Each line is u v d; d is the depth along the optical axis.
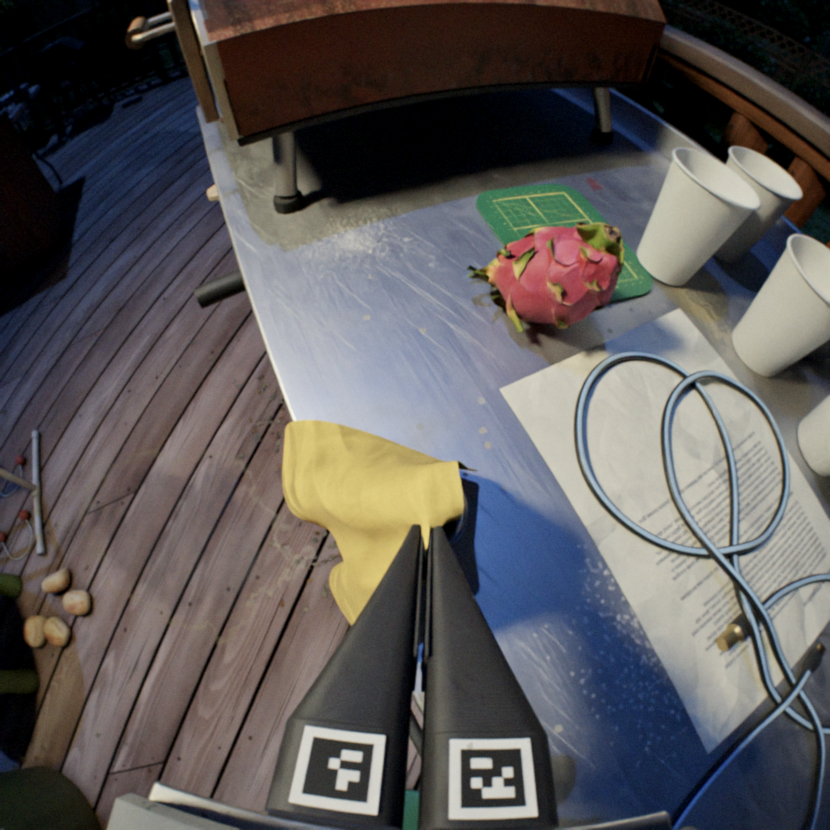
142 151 2.225
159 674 0.914
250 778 0.801
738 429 0.279
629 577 0.233
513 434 0.281
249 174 0.438
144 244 1.709
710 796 0.162
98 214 1.886
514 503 0.259
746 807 0.152
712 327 0.328
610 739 0.189
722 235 0.277
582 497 0.258
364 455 0.235
